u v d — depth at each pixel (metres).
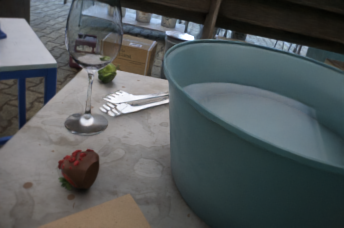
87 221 0.304
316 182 0.239
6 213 0.299
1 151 0.377
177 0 2.296
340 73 0.503
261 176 0.256
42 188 0.337
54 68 0.795
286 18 2.325
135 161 0.416
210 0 2.289
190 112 0.294
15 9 2.336
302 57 0.540
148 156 0.432
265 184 0.259
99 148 0.426
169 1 2.301
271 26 2.353
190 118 0.297
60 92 0.552
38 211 0.308
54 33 3.254
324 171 0.231
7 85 2.019
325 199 0.249
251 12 2.315
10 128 1.599
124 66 2.356
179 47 0.445
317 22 2.329
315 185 0.241
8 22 1.021
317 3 2.048
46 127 0.445
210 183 0.303
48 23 3.556
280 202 0.263
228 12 2.319
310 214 0.263
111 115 0.511
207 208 0.324
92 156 0.345
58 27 3.489
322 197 0.248
